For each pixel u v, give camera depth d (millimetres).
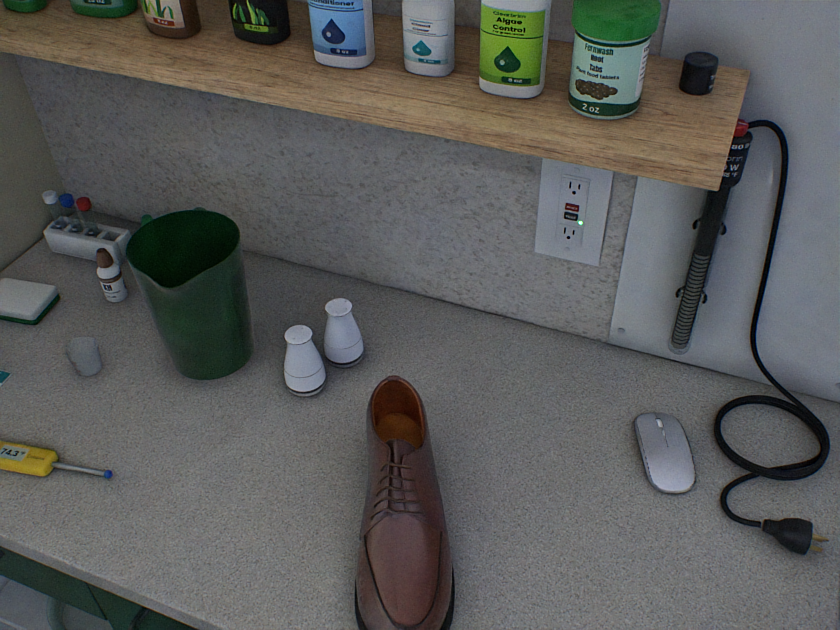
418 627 771
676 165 698
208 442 1010
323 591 861
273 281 1233
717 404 1038
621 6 705
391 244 1168
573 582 862
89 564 890
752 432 1004
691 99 777
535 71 765
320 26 815
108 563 890
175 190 1273
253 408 1049
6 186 1266
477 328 1149
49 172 1339
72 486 966
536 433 1010
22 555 1015
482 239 1098
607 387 1063
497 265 1116
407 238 1149
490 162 1014
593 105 744
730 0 784
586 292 1086
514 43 747
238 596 858
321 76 828
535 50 751
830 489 941
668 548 889
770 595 847
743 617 830
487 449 993
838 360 995
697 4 798
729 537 898
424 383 1075
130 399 1064
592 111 748
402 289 1218
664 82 803
